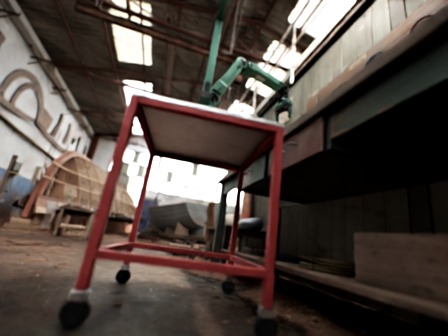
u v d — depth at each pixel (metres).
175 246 2.991
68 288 0.924
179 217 5.186
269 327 0.674
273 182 0.795
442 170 0.964
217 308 0.931
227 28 5.488
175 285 1.241
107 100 10.631
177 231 5.202
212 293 1.175
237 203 1.318
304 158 0.930
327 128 0.860
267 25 6.770
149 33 3.886
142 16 5.588
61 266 1.326
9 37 5.948
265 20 6.683
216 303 1.002
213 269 0.685
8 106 6.290
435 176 0.956
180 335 0.635
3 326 0.551
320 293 1.482
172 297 1.001
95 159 13.645
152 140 1.161
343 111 0.795
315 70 2.300
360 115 0.718
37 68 7.322
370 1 1.805
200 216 5.019
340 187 1.236
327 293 1.559
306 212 1.968
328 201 1.740
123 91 10.036
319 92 2.117
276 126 0.857
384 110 0.638
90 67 8.155
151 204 14.019
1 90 6.035
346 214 1.549
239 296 1.191
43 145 8.620
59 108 9.199
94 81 9.246
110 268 1.470
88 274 0.621
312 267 1.023
